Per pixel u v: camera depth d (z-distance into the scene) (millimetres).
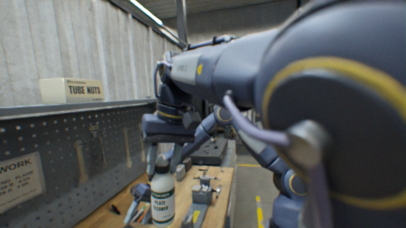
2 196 527
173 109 326
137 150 1175
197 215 782
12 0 603
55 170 675
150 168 362
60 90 586
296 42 61
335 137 57
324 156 57
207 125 623
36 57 670
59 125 691
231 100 123
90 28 903
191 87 218
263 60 83
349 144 54
